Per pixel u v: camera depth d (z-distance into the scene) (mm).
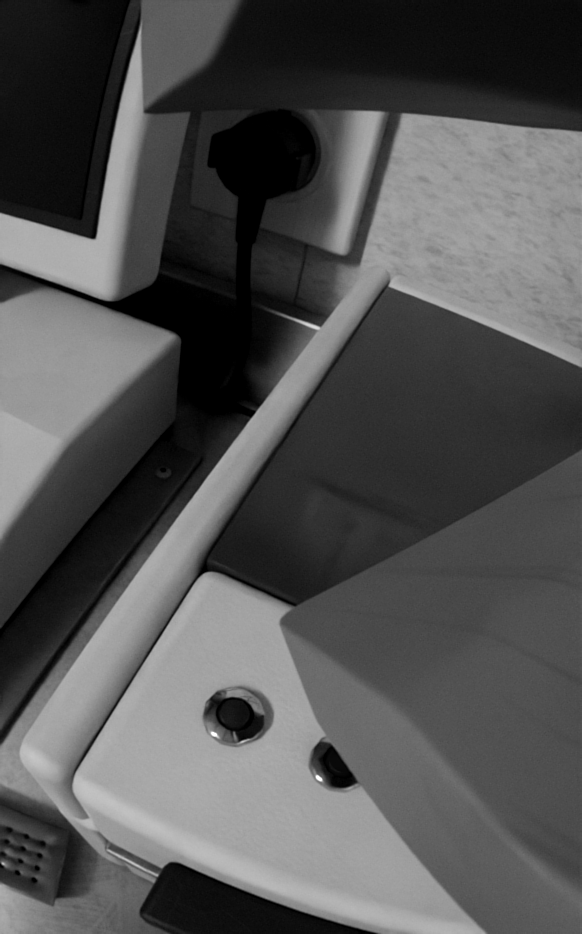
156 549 111
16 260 204
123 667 93
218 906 78
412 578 57
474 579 50
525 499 71
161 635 101
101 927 141
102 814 77
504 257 256
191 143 271
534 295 261
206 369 330
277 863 75
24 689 194
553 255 246
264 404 146
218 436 310
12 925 129
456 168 238
